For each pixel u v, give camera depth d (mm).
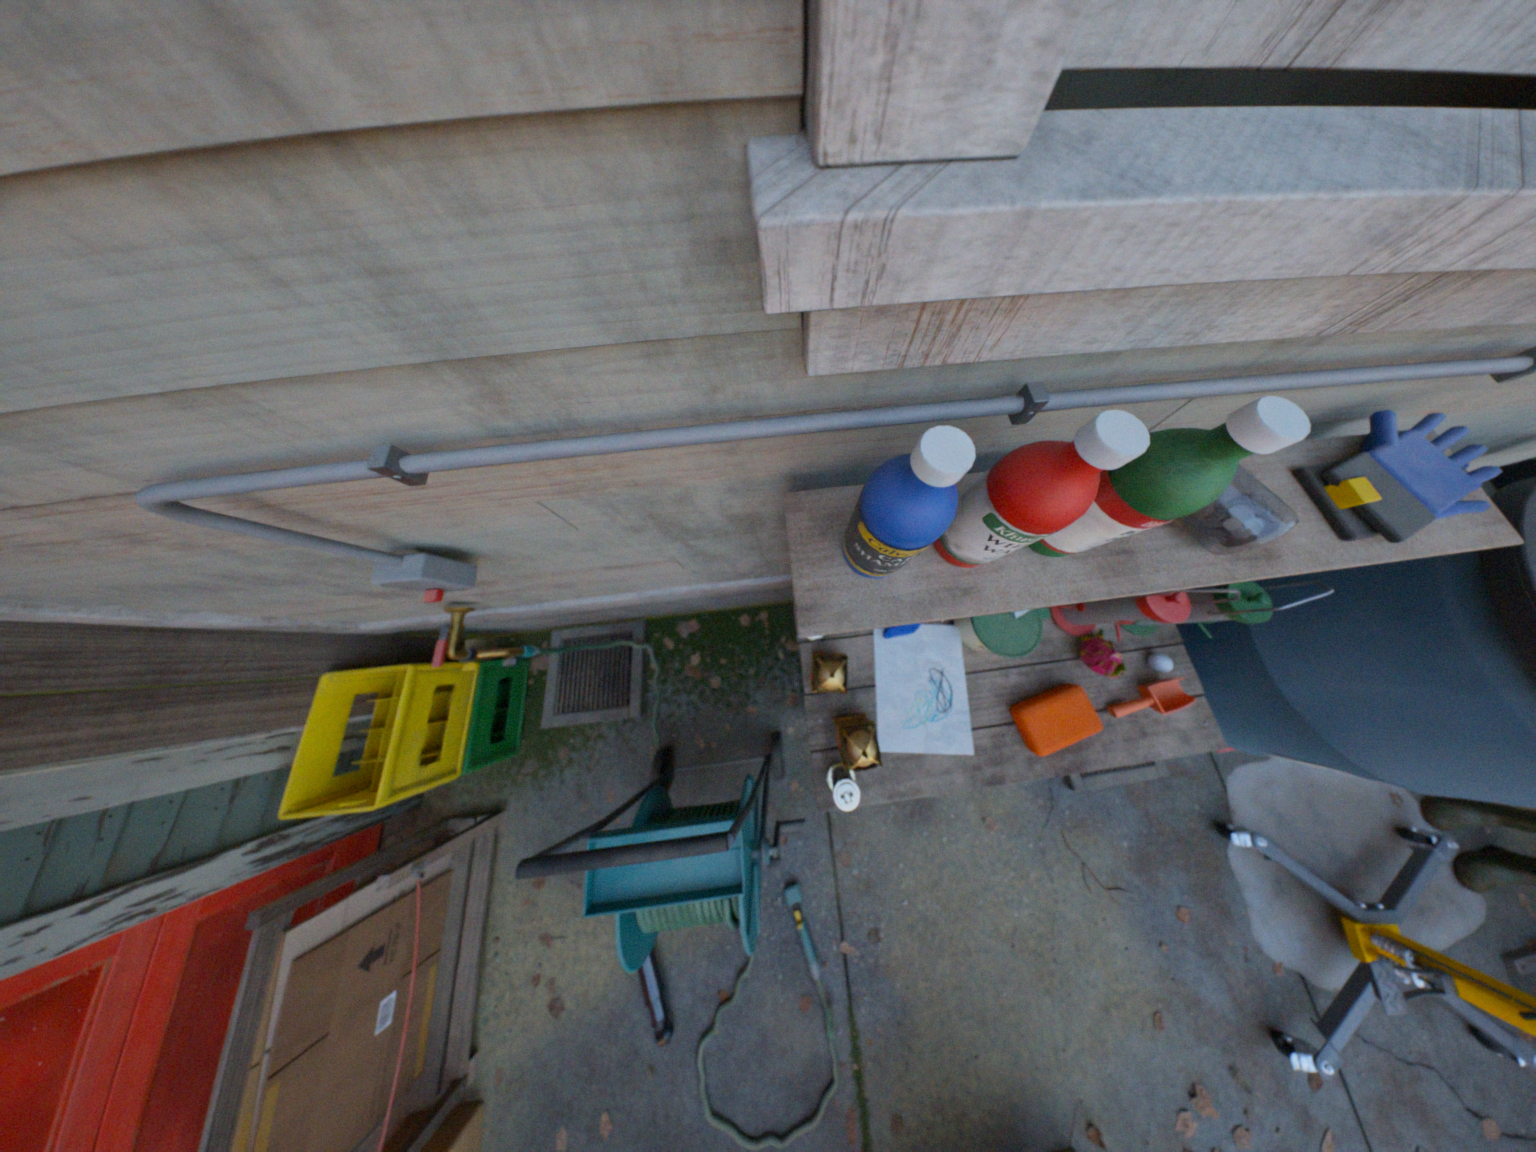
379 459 284
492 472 387
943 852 1354
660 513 541
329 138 142
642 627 1596
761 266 156
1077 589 387
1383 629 574
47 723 644
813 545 403
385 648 1254
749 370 292
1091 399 322
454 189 162
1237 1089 1128
